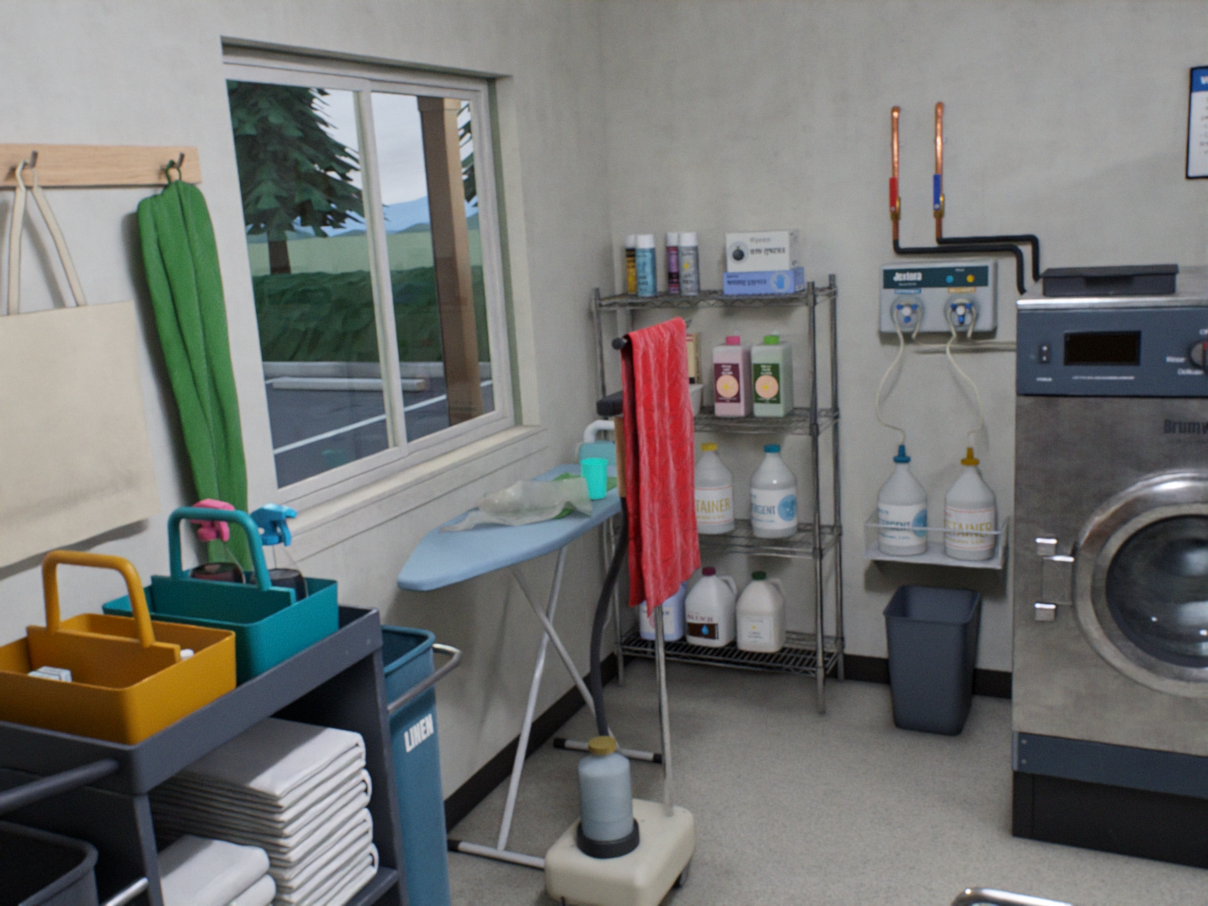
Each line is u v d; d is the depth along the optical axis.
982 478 3.660
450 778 3.218
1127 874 2.822
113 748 1.568
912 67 3.508
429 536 2.921
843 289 3.743
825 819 3.149
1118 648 2.709
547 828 3.194
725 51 3.738
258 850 1.882
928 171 3.554
